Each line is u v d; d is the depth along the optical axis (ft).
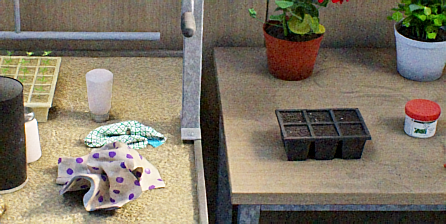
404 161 7.127
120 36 8.268
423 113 7.310
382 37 8.624
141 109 7.738
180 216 6.587
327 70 8.245
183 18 6.505
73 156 7.157
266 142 7.295
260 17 8.501
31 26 8.467
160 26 8.507
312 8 7.883
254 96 7.855
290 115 7.249
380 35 8.615
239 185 6.828
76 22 8.465
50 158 7.128
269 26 8.187
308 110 7.294
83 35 8.256
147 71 8.248
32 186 6.836
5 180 6.704
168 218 6.566
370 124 7.542
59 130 7.448
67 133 7.417
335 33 8.592
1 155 6.614
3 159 6.629
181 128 7.397
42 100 7.474
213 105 8.868
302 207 6.986
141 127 7.296
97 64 8.330
